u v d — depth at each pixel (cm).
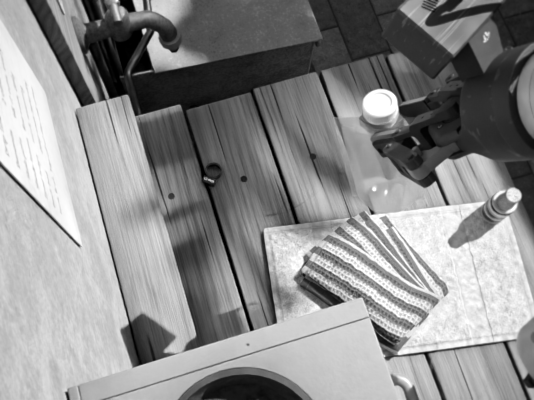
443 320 81.5
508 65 40.1
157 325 68.8
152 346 68.2
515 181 172.7
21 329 31.1
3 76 42.2
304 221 85.8
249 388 35.1
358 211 86.2
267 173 87.8
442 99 51.2
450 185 87.3
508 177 87.7
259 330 36.3
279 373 35.6
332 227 84.9
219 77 134.6
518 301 82.2
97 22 87.3
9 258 32.5
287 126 89.8
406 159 46.3
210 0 130.9
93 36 87.3
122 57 183.3
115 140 75.0
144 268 70.6
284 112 90.4
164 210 86.2
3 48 44.9
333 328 36.4
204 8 130.1
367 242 81.7
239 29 129.5
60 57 74.5
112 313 60.4
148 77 126.4
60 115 64.2
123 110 76.1
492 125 41.2
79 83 80.8
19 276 33.4
